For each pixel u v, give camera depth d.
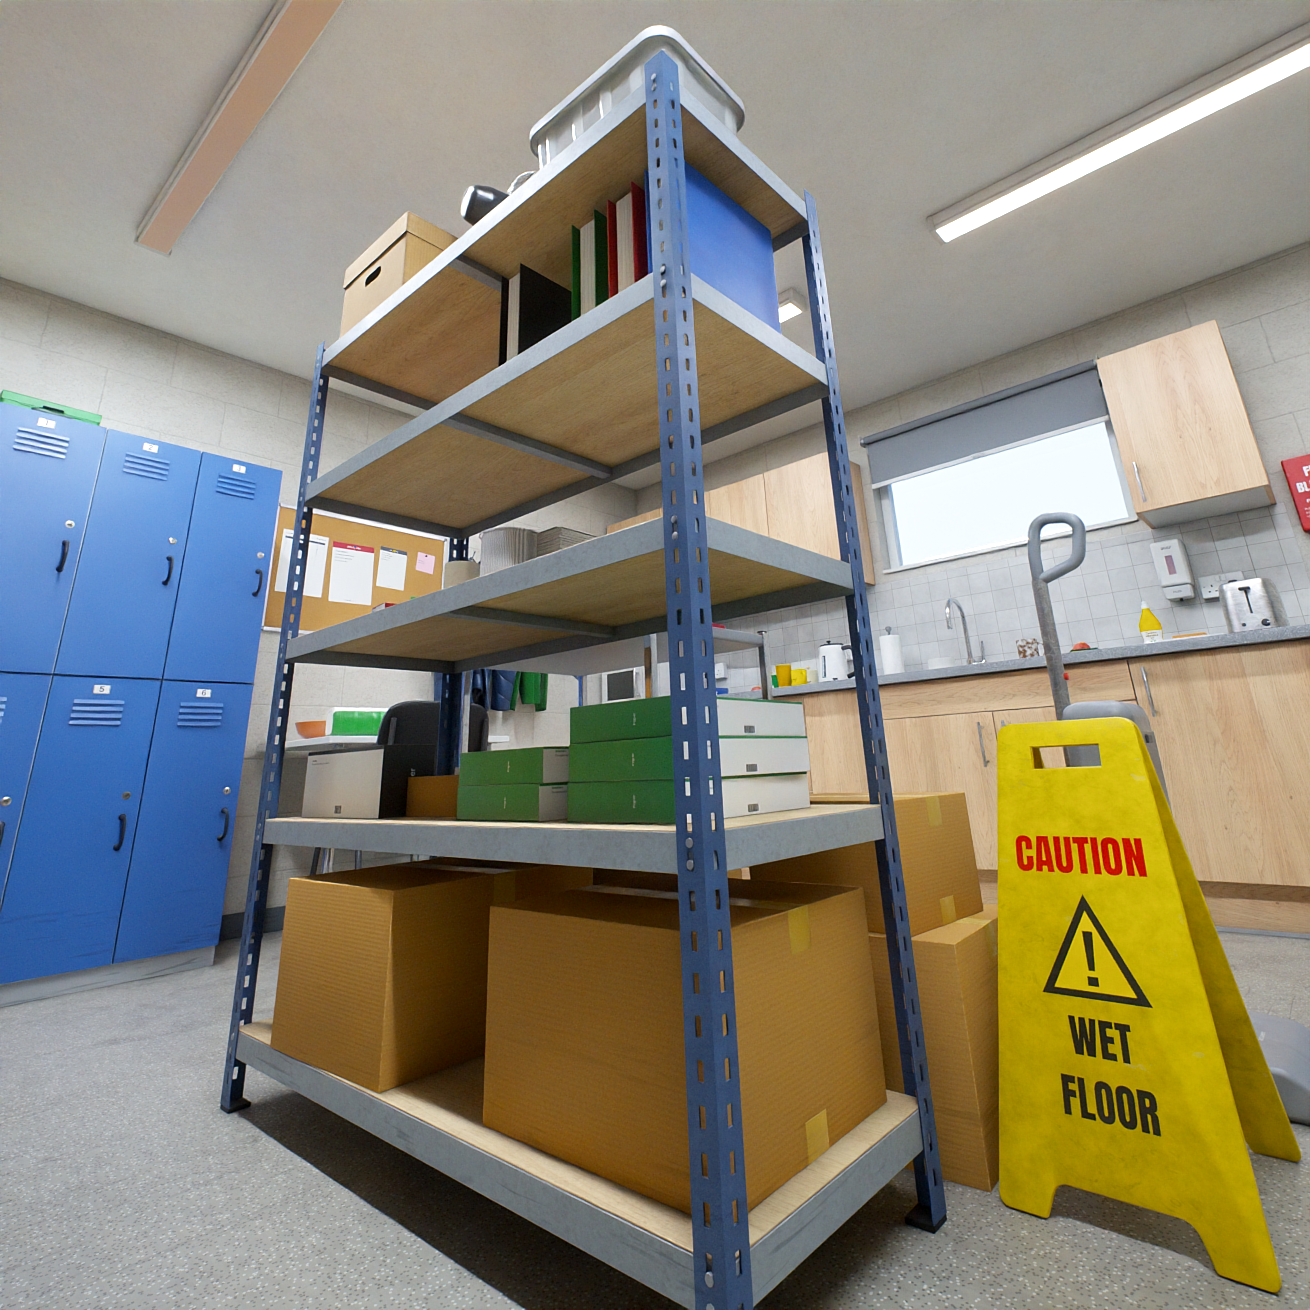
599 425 1.500
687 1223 0.748
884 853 1.106
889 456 4.080
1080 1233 0.916
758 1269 0.707
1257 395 3.033
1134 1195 0.901
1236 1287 0.814
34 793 2.261
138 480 2.670
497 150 2.420
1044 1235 0.916
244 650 2.791
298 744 2.882
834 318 3.421
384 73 2.139
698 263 1.204
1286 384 2.976
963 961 1.115
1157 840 1.046
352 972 1.198
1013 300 3.344
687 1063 0.746
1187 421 2.900
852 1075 0.948
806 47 2.116
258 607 2.865
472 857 1.048
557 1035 0.927
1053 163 2.517
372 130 2.325
